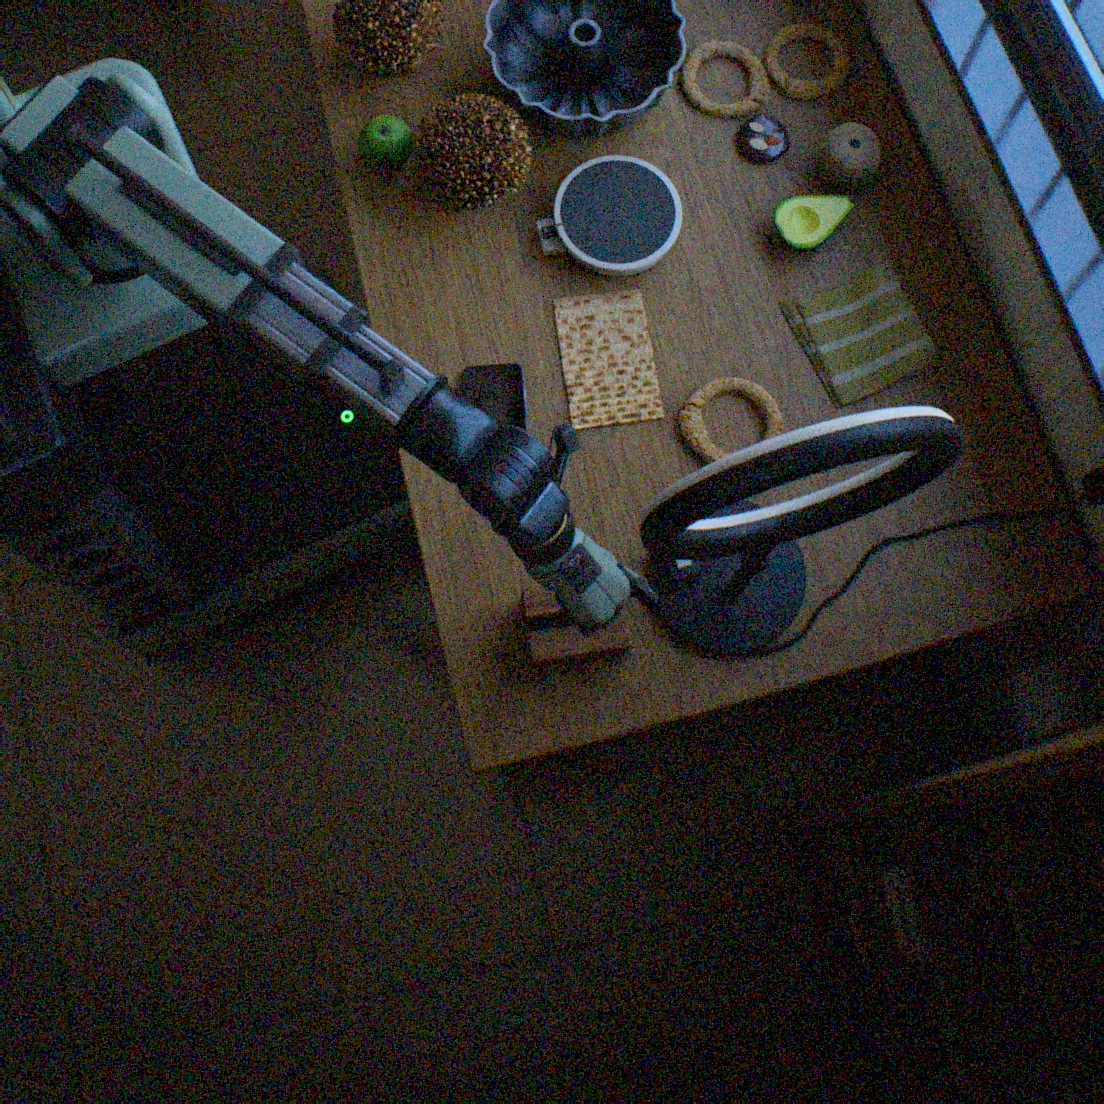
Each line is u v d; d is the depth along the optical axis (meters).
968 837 1.302
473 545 1.512
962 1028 1.205
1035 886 1.001
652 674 1.430
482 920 1.994
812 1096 1.825
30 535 1.528
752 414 1.571
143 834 2.078
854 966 1.822
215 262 1.261
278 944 1.986
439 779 2.108
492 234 1.704
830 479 1.526
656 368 1.605
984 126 1.518
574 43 1.723
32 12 2.910
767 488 0.974
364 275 1.684
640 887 2.006
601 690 1.424
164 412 2.170
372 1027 1.917
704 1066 1.861
